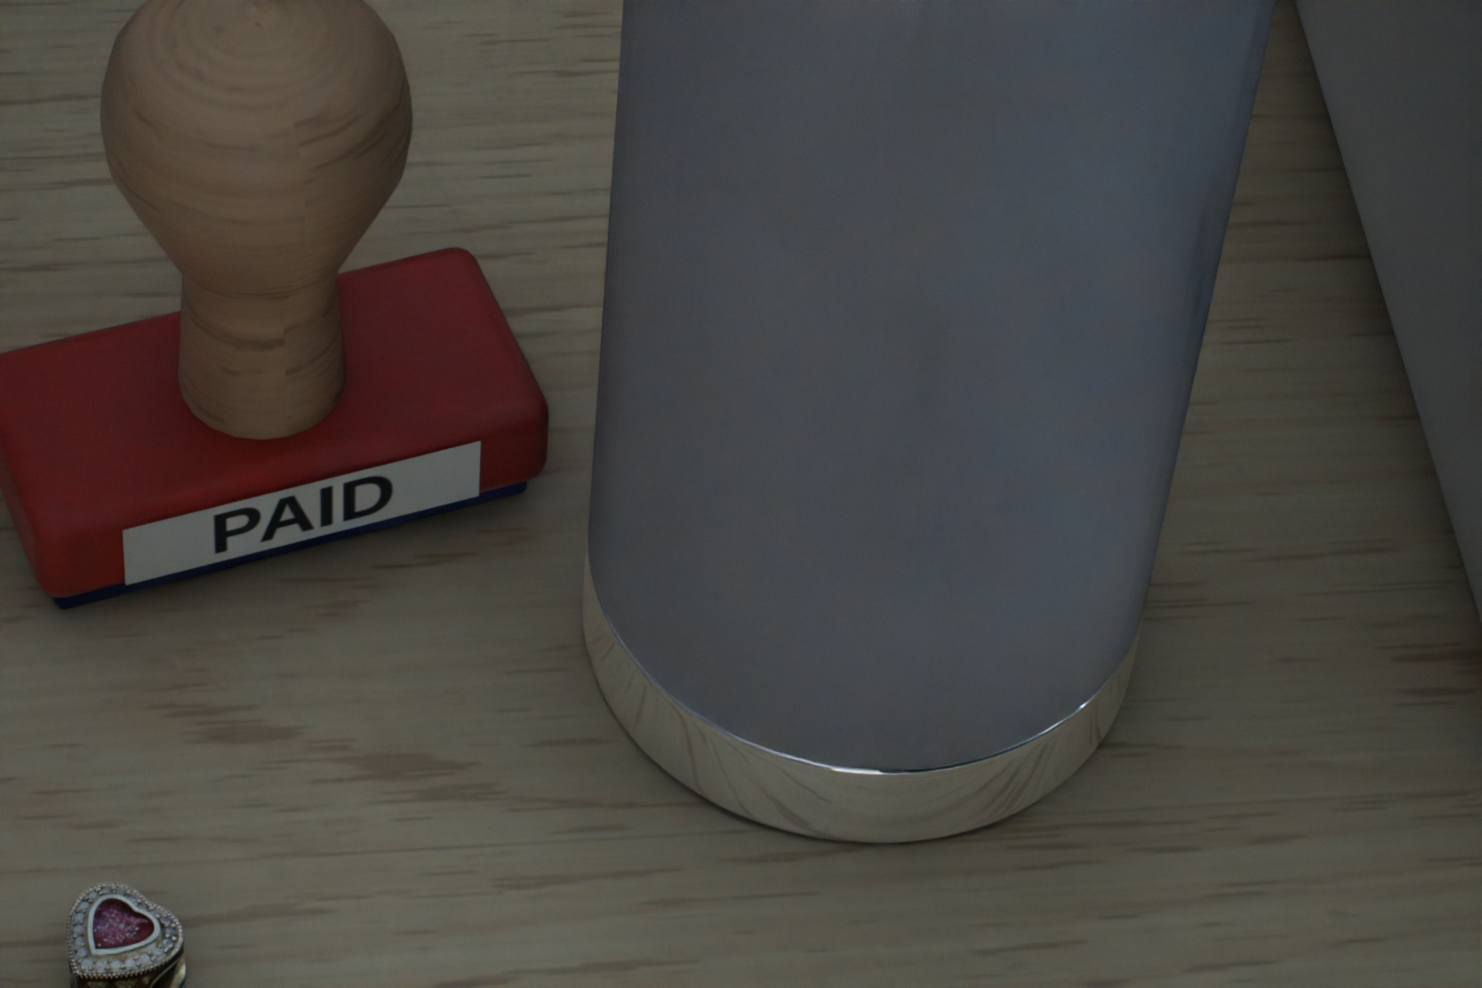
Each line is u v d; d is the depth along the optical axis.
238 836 0.453
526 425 0.474
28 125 0.519
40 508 0.460
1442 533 0.491
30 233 0.507
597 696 0.468
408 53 0.531
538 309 0.505
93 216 0.510
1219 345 0.508
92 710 0.462
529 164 0.520
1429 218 0.479
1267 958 0.451
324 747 0.461
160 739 0.460
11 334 0.497
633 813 0.458
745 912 0.451
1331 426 0.501
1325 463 0.497
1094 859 0.458
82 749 0.459
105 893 0.437
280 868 0.451
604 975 0.444
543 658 0.471
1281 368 0.506
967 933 0.451
